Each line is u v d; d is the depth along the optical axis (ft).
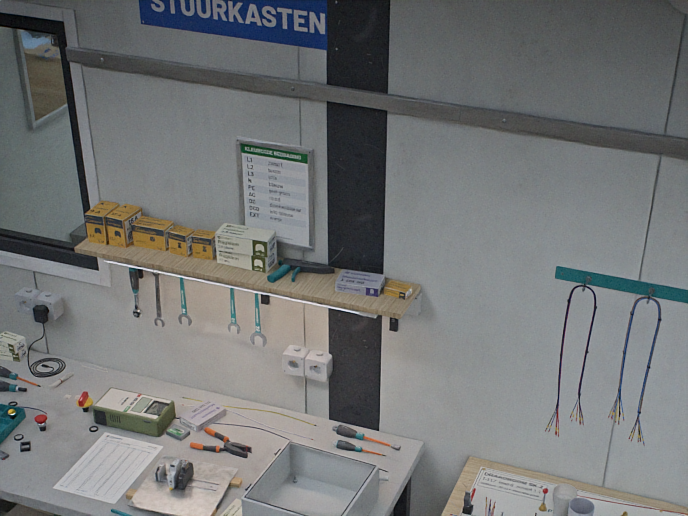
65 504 10.553
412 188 10.044
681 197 9.244
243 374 11.950
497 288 10.312
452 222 10.095
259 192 10.585
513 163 9.583
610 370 10.383
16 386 12.048
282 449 10.692
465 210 9.985
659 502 10.961
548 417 10.911
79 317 12.308
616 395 10.509
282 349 11.579
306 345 11.442
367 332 11.074
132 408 11.491
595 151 9.278
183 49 10.059
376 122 9.794
